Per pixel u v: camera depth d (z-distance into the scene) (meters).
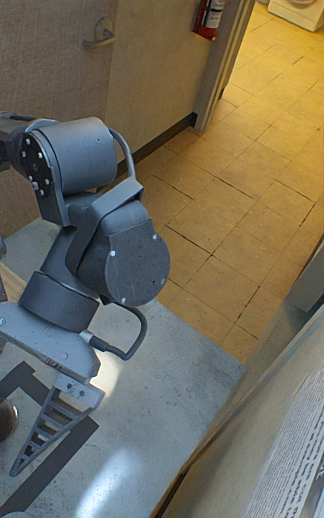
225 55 2.677
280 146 3.168
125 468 0.729
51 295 0.341
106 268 0.296
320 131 3.441
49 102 1.473
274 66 4.043
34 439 0.352
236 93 3.542
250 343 2.011
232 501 0.586
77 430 0.751
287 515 0.361
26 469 0.697
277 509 0.393
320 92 3.900
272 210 2.674
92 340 0.357
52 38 1.320
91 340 0.357
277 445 0.539
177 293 2.104
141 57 2.064
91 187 0.348
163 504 1.500
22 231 1.006
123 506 0.693
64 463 0.714
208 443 1.320
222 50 2.639
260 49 4.226
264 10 4.969
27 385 0.782
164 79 2.388
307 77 4.046
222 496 0.671
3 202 1.596
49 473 0.700
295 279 2.338
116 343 0.875
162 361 0.871
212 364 0.892
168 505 1.403
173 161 2.773
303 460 0.409
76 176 0.325
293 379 0.713
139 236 0.307
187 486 1.221
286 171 2.978
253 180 2.829
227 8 2.495
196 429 0.798
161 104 2.530
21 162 0.356
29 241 0.992
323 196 2.884
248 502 0.502
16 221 1.726
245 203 2.659
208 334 1.993
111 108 2.089
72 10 1.316
